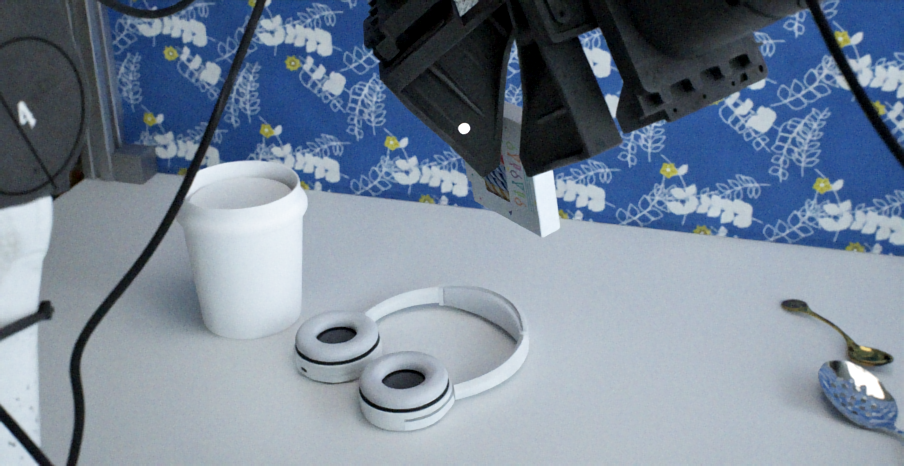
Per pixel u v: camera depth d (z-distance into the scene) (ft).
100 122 4.436
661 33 1.613
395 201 4.312
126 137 4.589
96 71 4.352
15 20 1.254
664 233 4.023
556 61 1.652
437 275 3.786
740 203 3.927
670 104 1.663
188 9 4.274
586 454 2.920
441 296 3.576
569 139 1.765
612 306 3.580
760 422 3.024
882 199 3.775
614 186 4.042
